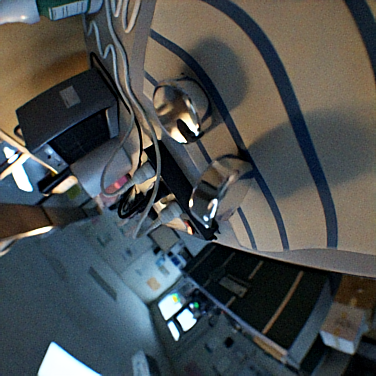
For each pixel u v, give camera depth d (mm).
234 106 120
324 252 122
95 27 194
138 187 797
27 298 1100
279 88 84
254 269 1829
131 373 1527
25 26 131
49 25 172
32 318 964
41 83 290
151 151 269
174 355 2893
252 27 68
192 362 2514
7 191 1817
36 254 1835
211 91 127
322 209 105
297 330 852
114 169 548
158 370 2099
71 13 126
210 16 79
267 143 117
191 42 106
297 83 73
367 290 630
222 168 116
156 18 107
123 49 190
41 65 245
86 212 2143
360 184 70
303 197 116
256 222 189
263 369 1652
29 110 225
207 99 126
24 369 424
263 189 150
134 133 372
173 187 277
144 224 5287
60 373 701
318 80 62
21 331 710
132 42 167
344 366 868
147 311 4824
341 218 92
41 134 234
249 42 77
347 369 656
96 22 189
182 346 3080
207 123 138
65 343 1112
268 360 1792
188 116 129
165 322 4222
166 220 280
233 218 227
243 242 244
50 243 2481
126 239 5523
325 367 1067
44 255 2041
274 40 65
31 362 542
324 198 99
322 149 83
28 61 205
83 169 472
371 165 59
